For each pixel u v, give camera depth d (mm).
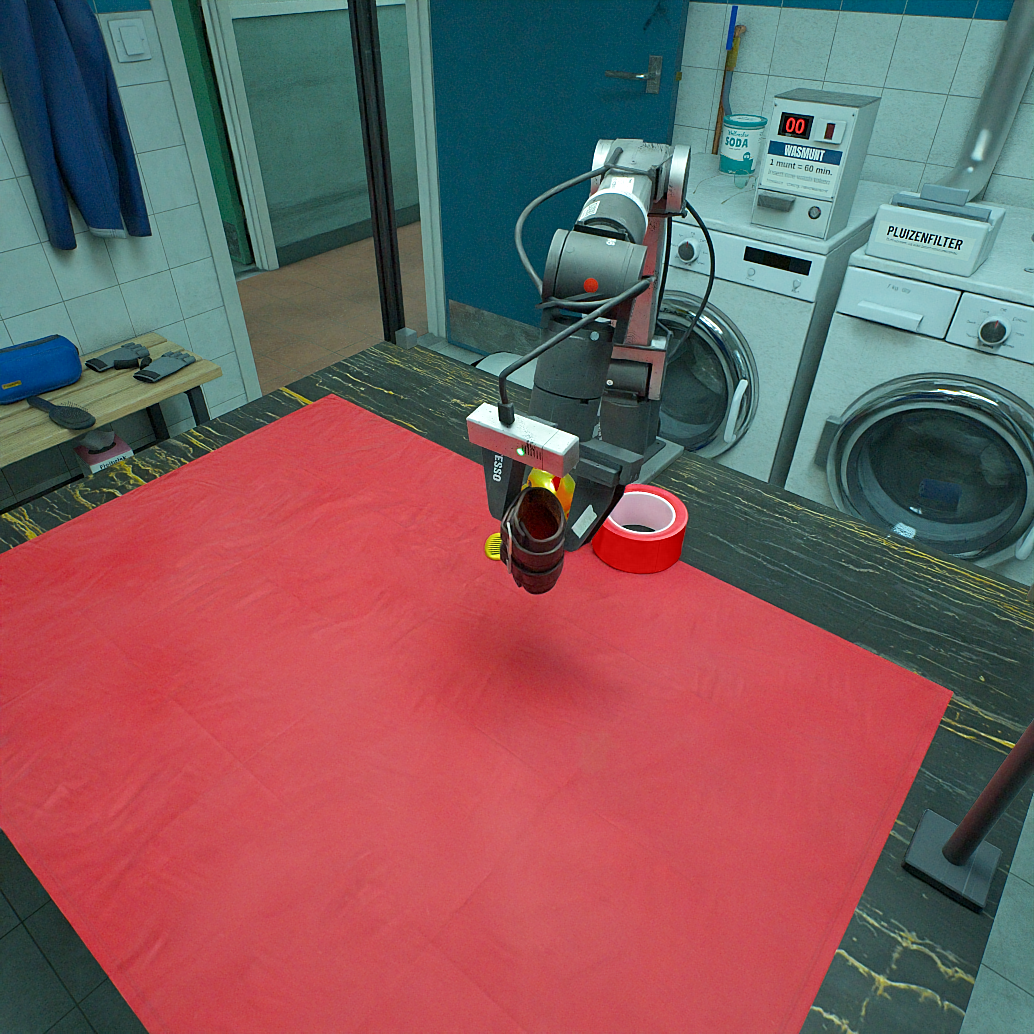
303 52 3445
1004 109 1659
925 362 1513
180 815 651
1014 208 1742
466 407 1200
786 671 777
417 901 594
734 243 1665
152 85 1899
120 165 1828
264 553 920
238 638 811
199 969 555
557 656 792
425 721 727
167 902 593
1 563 906
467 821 647
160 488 1026
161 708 739
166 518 974
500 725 724
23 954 1271
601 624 828
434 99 2600
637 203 620
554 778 679
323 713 735
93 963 1261
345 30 3561
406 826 643
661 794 667
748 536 949
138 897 596
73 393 1867
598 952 564
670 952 565
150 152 1959
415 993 543
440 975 552
